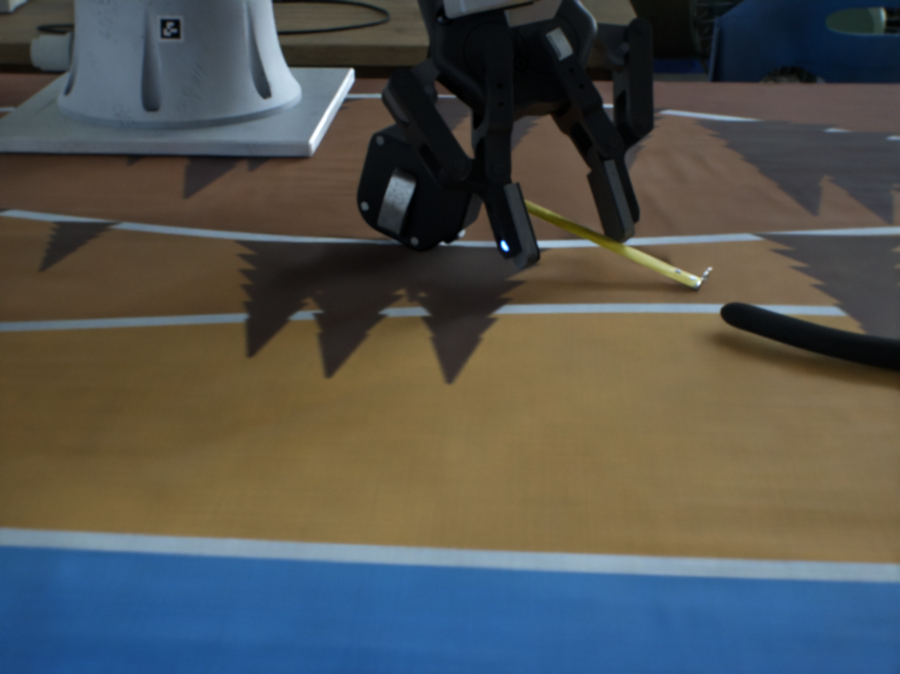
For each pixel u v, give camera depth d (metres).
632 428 0.543
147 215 0.783
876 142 0.914
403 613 0.430
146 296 0.671
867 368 0.593
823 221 0.769
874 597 0.438
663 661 0.408
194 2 0.899
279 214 0.784
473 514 0.484
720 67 1.646
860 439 0.534
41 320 0.644
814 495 0.496
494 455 0.523
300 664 0.407
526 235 0.677
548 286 0.681
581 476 0.509
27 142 0.892
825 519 0.481
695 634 0.420
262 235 0.751
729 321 0.623
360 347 0.615
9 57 1.658
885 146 0.905
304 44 1.641
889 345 0.586
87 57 0.926
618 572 0.451
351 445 0.531
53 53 0.964
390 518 0.482
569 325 0.637
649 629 0.422
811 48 1.613
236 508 0.489
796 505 0.489
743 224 0.765
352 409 0.559
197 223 0.770
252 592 0.441
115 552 0.463
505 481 0.505
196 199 0.809
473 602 0.436
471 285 0.683
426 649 0.414
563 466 0.515
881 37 1.599
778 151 0.896
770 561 0.457
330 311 0.653
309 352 0.610
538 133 0.938
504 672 0.403
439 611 0.431
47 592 0.442
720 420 0.549
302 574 0.450
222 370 0.594
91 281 0.690
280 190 0.824
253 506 0.490
